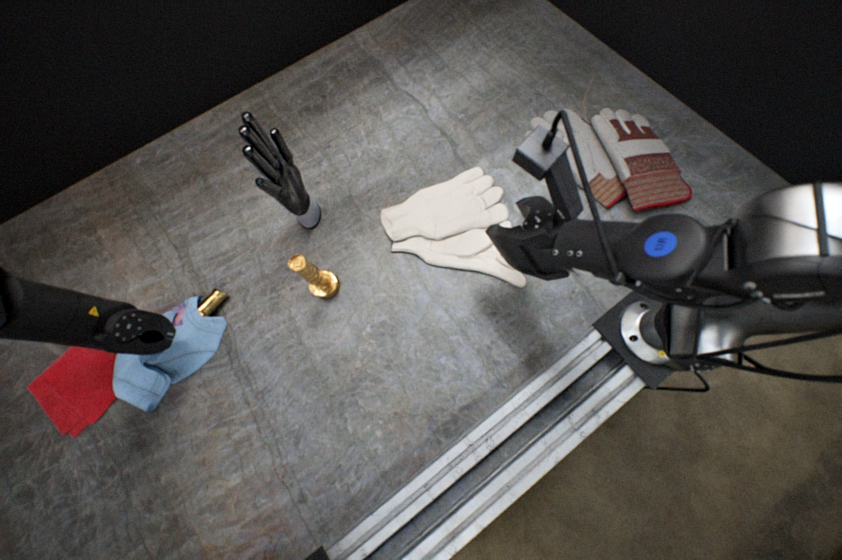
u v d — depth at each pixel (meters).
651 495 1.113
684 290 0.271
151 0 0.560
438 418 0.531
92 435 0.546
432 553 0.447
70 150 0.655
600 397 0.493
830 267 0.192
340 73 0.774
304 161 0.700
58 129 0.619
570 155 0.647
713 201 0.629
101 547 0.496
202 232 0.657
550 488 1.133
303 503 0.502
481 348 0.562
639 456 1.151
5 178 0.628
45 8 0.498
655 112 0.699
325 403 0.546
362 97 0.748
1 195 0.644
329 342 0.577
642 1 0.654
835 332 0.263
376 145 0.704
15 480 0.530
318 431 0.533
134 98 0.652
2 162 0.607
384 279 0.609
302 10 0.711
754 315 0.341
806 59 0.520
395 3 0.825
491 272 0.591
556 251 0.366
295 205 0.554
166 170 0.708
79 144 0.657
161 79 0.655
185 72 0.670
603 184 0.636
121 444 0.540
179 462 0.527
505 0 0.826
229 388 0.560
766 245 0.217
